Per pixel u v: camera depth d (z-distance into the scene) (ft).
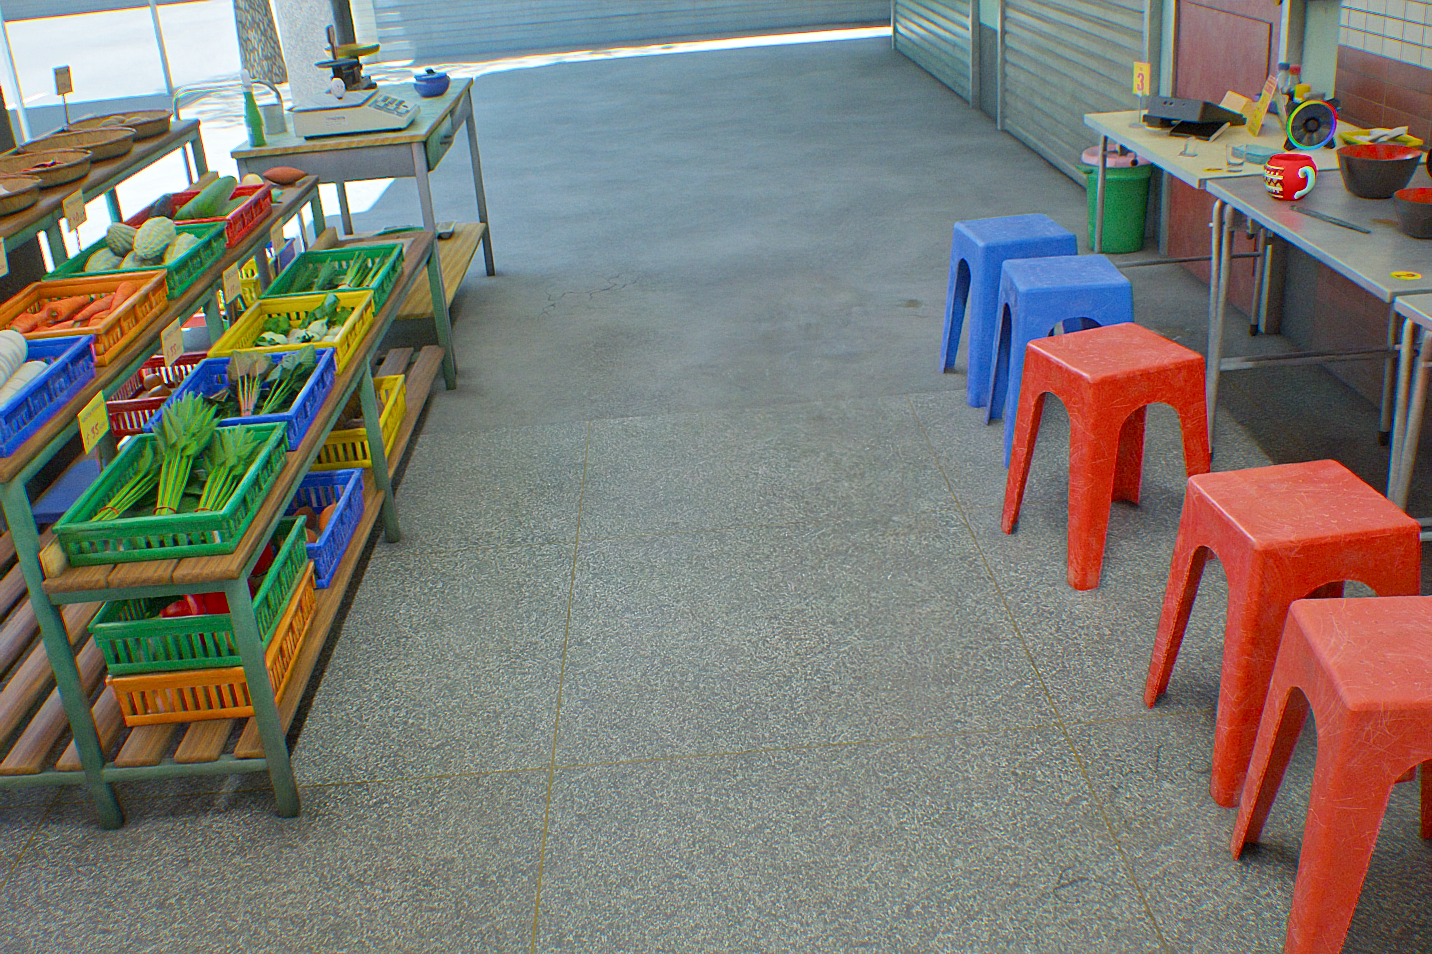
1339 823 5.783
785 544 10.648
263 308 11.053
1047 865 7.096
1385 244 8.516
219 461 7.985
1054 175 21.407
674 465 12.201
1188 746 7.916
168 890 7.429
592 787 8.016
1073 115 20.727
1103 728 8.146
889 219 19.615
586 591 10.202
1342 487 7.414
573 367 14.808
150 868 7.612
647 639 9.504
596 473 12.172
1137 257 16.997
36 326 8.861
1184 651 8.832
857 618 9.544
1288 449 11.520
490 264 18.406
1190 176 10.602
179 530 7.325
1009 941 6.624
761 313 16.037
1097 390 9.206
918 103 28.264
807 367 14.245
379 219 22.199
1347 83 12.181
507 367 14.978
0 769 7.782
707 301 16.635
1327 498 7.312
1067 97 20.897
